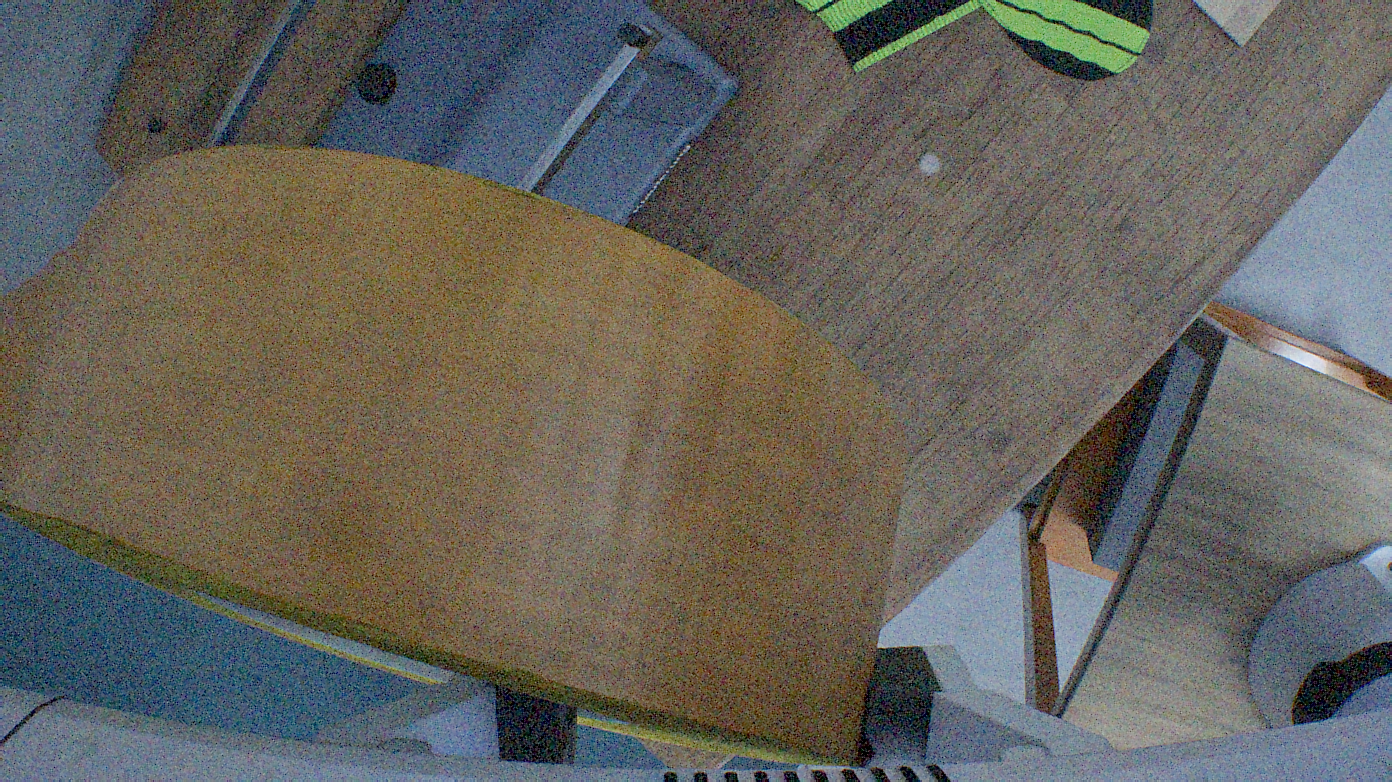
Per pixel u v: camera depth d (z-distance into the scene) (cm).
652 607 8.9
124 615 62.0
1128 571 66.8
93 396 8.7
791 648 10.0
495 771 8.4
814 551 10.5
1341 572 60.3
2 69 49.8
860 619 11.5
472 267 9.1
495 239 9.2
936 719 11.9
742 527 9.7
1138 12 41.5
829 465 10.8
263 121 55.8
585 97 35.2
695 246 49.8
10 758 7.2
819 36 46.2
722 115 48.2
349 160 9.3
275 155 9.4
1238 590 63.8
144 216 9.7
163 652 62.4
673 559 9.1
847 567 11.0
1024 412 46.9
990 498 48.1
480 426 8.6
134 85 58.5
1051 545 117.2
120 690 57.2
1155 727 67.3
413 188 9.2
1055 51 43.0
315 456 8.1
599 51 46.2
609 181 47.3
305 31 53.8
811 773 8.6
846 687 11.1
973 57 44.4
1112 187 43.7
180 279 9.0
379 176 9.2
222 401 8.3
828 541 10.7
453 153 49.3
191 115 57.4
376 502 8.1
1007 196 45.2
